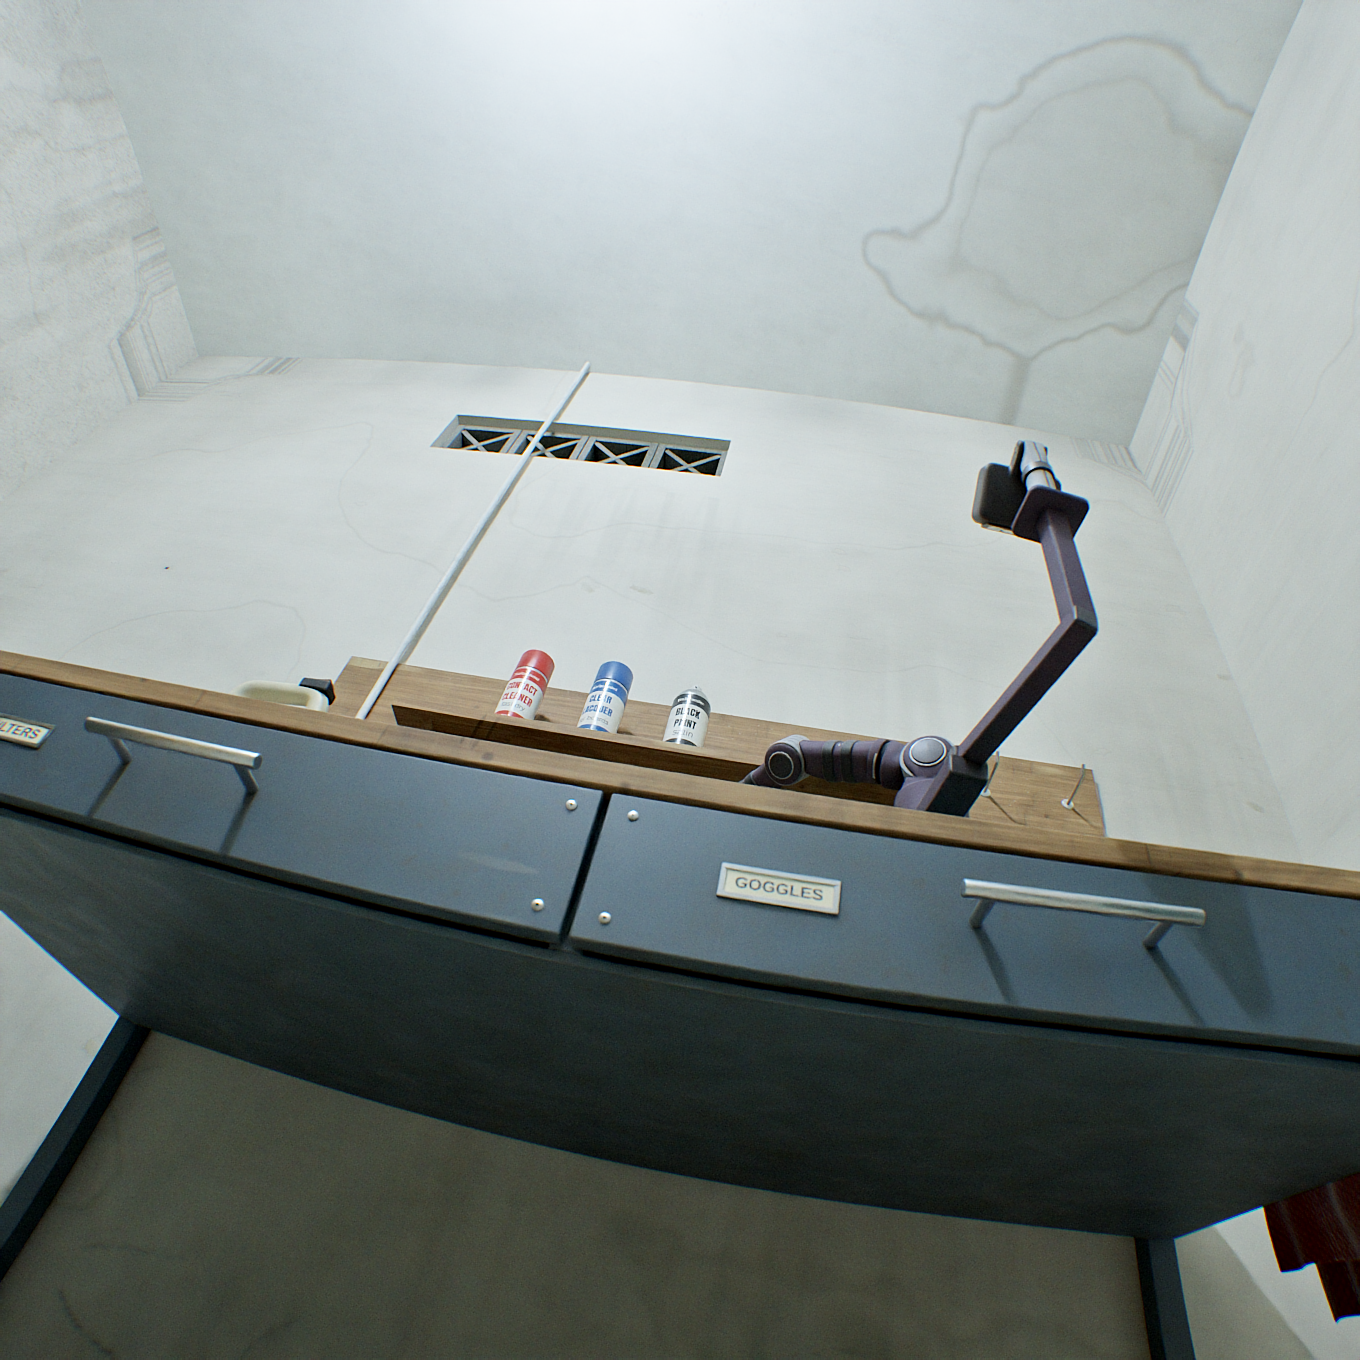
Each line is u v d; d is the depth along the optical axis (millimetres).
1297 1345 828
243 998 796
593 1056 680
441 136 2168
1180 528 2026
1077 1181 736
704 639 1716
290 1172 958
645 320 2484
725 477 2178
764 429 2382
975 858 599
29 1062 1027
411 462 2217
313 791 628
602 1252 914
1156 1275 846
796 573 1885
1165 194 1913
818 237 2207
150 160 2323
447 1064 788
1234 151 1805
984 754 750
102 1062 996
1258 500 1639
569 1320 857
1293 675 1446
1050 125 1867
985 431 2443
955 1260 905
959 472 2249
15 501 2106
